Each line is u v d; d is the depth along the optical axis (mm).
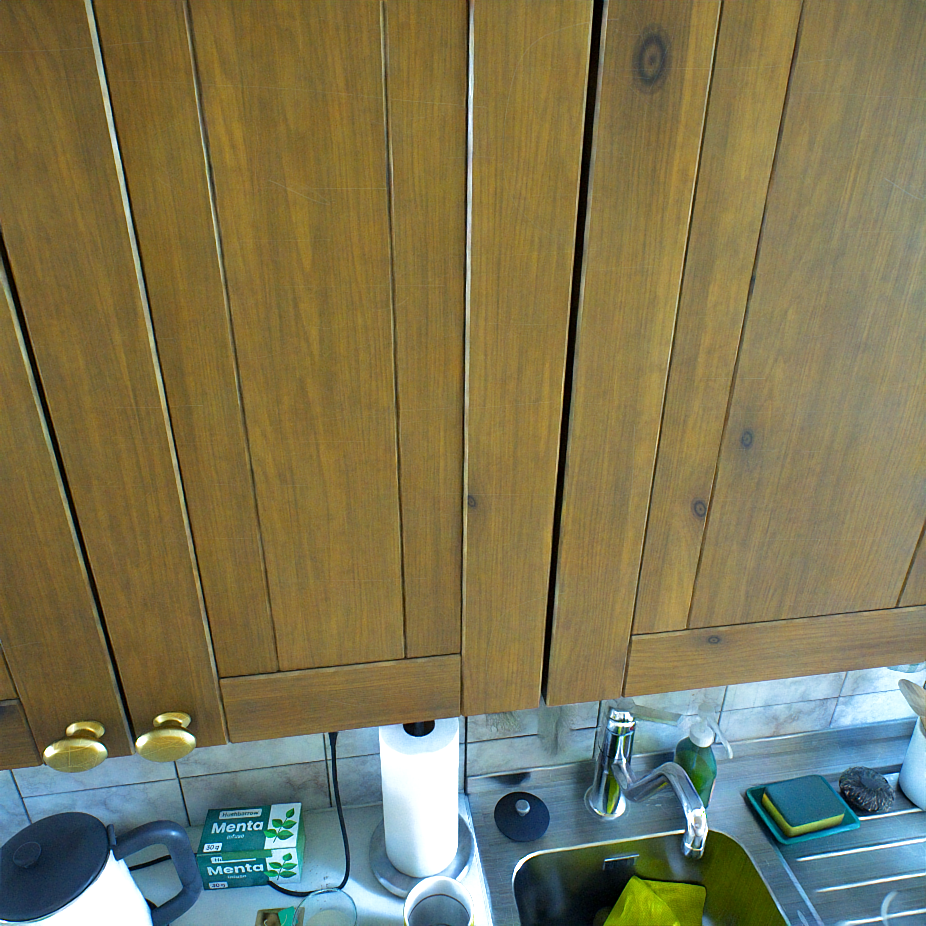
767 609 543
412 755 833
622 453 458
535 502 464
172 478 416
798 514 507
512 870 955
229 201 358
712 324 431
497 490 455
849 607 557
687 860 1038
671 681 558
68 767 463
